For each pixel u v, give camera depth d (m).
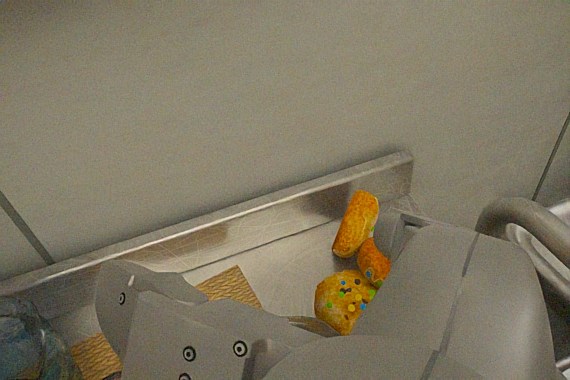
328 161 0.404
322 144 0.387
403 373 0.055
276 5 0.292
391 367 0.056
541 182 0.563
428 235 0.120
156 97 0.304
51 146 0.300
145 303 0.108
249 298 0.366
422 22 0.342
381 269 0.332
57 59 0.266
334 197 0.402
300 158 0.389
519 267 0.100
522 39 0.391
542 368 0.078
